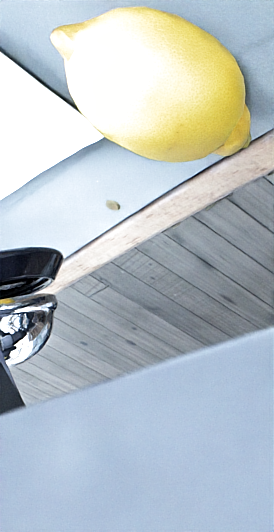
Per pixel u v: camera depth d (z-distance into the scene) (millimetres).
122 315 2477
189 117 207
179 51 197
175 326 2471
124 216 337
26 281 308
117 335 2638
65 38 195
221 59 208
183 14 218
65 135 284
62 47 197
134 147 218
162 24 196
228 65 211
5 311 270
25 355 290
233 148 235
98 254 376
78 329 2665
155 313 2410
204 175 299
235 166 289
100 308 2463
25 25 232
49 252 284
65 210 342
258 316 2277
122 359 2836
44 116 274
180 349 2631
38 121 279
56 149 295
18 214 353
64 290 2395
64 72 253
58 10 224
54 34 195
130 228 347
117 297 2362
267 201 1733
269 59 231
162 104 201
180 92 201
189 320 2404
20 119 280
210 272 2095
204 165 291
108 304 2423
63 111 267
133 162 297
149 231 346
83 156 300
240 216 1812
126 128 207
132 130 208
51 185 324
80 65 198
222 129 217
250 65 235
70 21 228
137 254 2087
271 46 225
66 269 399
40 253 278
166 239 1981
